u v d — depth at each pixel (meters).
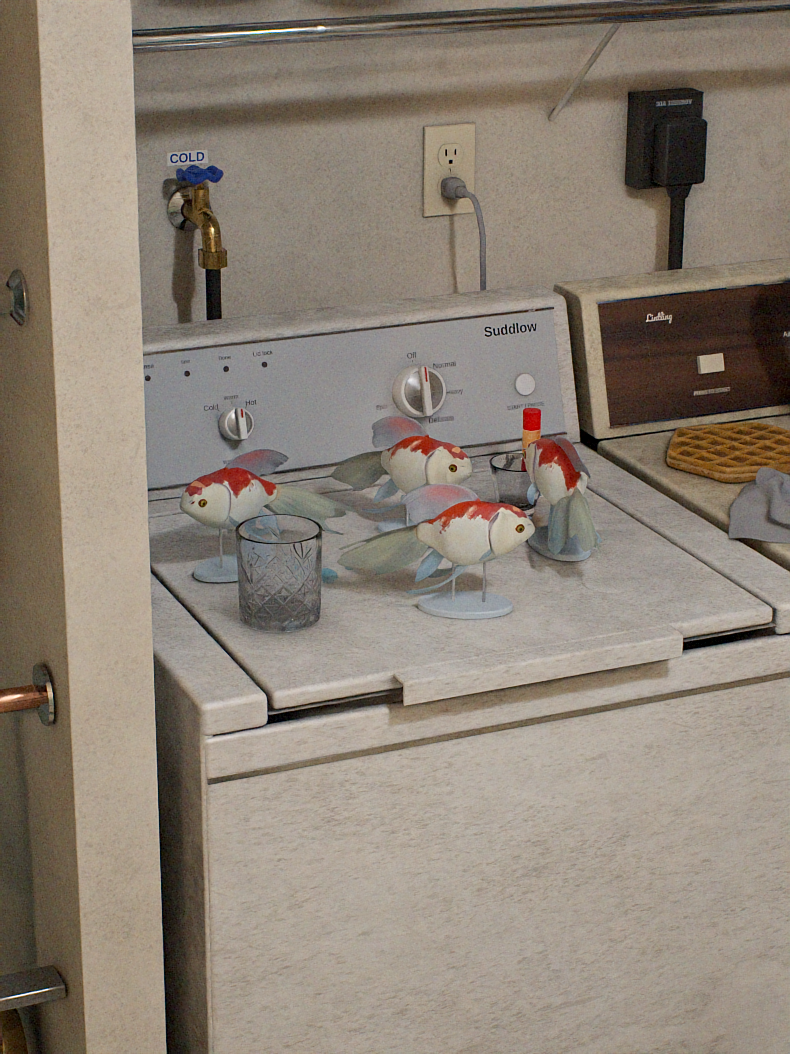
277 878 2.300
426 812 2.345
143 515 2.126
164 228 2.901
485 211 3.068
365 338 2.823
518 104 3.038
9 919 2.520
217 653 2.320
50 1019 2.405
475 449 2.886
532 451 2.584
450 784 2.346
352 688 2.266
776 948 2.587
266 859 2.288
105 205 2.020
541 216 3.103
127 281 2.049
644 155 3.091
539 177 3.084
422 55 2.964
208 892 2.278
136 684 2.177
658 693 2.412
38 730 2.282
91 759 2.183
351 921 2.351
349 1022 2.389
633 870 2.472
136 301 2.058
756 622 2.435
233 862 2.274
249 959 2.317
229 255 2.946
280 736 2.250
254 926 2.307
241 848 2.273
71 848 2.225
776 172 3.225
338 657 2.313
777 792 2.517
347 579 2.505
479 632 2.372
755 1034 2.615
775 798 2.518
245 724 2.231
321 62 2.913
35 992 2.295
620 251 3.167
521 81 3.030
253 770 2.249
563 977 2.481
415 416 2.839
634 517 2.700
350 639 2.355
